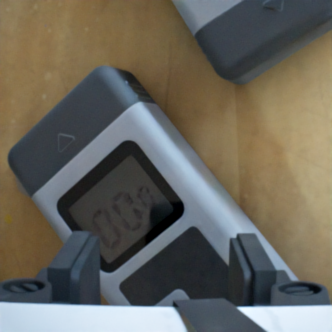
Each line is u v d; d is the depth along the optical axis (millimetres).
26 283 127
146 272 197
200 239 193
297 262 210
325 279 208
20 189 237
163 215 197
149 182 198
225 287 191
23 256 237
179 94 223
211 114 219
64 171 205
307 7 187
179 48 223
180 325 81
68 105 206
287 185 212
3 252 239
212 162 219
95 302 156
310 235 210
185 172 196
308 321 84
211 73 220
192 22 197
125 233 200
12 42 240
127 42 228
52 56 236
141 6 227
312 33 195
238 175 216
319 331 79
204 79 220
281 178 213
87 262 143
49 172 207
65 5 235
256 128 215
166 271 196
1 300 112
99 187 202
